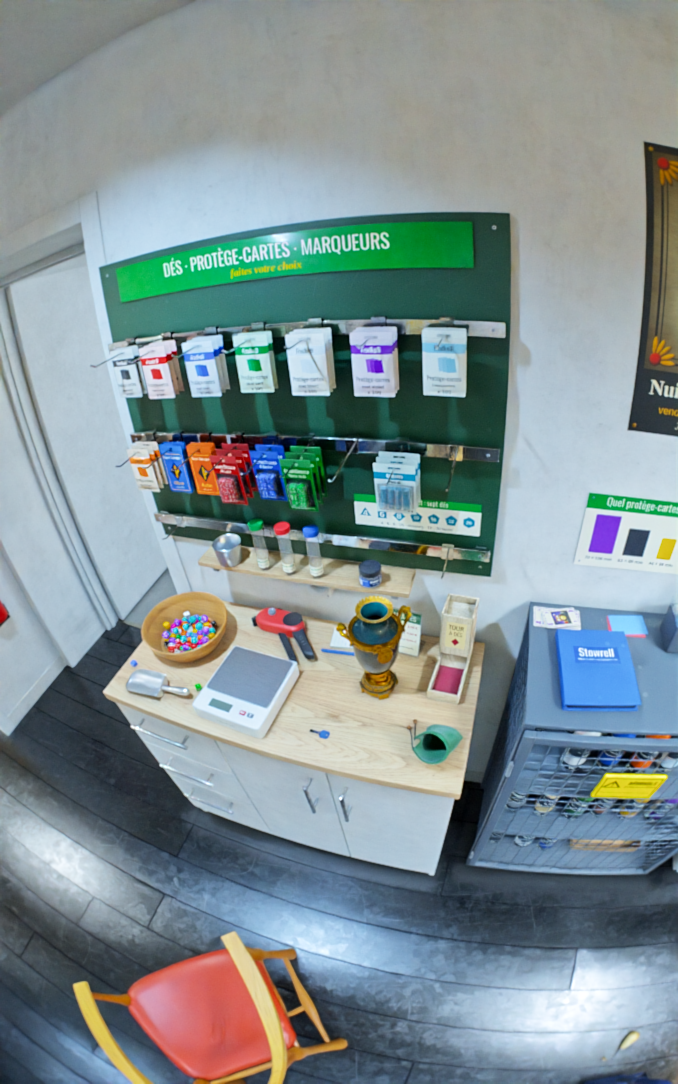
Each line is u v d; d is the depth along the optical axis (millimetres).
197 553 1435
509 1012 874
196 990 753
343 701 1138
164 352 949
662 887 1142
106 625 2616
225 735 1059
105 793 1704
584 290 744
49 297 1861
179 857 1476
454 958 1099
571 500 983
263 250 855
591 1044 672
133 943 1116
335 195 775
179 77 666
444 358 812
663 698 833
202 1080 495
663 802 1037
